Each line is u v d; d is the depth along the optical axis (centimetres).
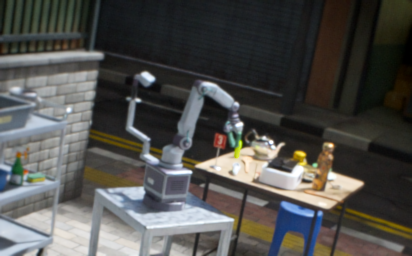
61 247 448.1
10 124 360.0
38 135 469.1
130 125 403.4
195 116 368.0
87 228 484.8
